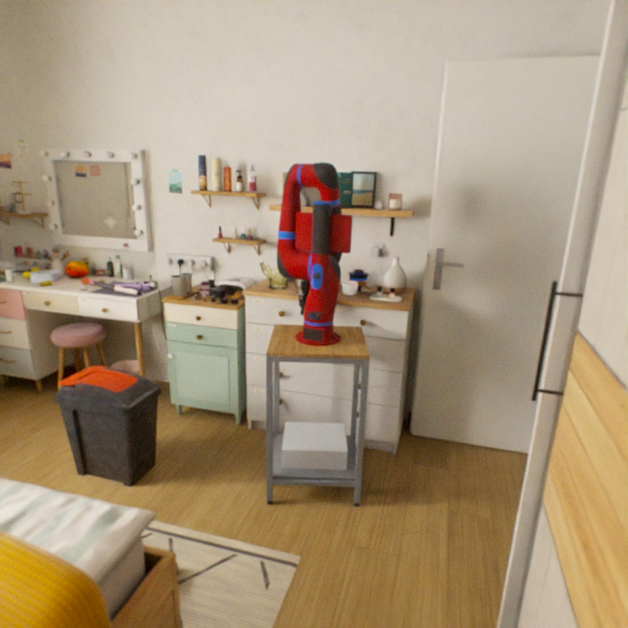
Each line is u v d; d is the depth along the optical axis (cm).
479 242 242.0
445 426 274.5
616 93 105.2
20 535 120.3
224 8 262.4
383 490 231.7
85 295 279.1
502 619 150.4
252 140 278.4
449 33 236.8
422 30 239.6
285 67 262.2
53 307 289.1
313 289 204.9
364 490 231.2
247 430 281.9
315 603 169.3
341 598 171.7
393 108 253.1
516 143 225.4
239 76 270.3
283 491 228.6
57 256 325.7
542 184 227.2
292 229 213.3
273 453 233.0
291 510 215.9
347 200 261.7
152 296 285.6
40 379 316.6
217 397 281.3
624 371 85.4
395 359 244.3
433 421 275.7
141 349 286.0
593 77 210.3
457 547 197.2
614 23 101.9
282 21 256.2
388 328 240.7
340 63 254.1
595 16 219.2
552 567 116.2
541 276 238.5
